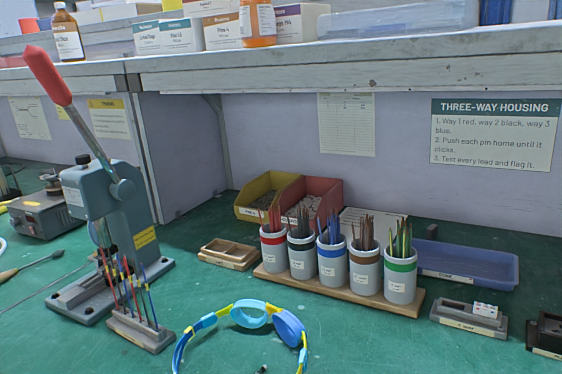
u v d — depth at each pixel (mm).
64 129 1534
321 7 795
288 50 645
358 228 873
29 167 1630
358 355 533
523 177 765
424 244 757
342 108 909
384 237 825
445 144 819
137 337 587
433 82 549
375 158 910
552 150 725
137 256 748
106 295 691
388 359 522
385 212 936
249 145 1088
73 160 1576
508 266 686
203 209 1052
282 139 1025
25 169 1605
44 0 4602
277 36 756
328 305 637
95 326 638
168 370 537
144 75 837
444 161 832
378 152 902
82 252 882
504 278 656
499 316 546
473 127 780
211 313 597
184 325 622
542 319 522
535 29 470
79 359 572
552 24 475
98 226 699
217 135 1117
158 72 814
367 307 624
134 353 573
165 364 548
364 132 902
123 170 701
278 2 992
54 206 945
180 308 663
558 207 752
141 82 851
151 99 905
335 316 611
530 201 773
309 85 648
